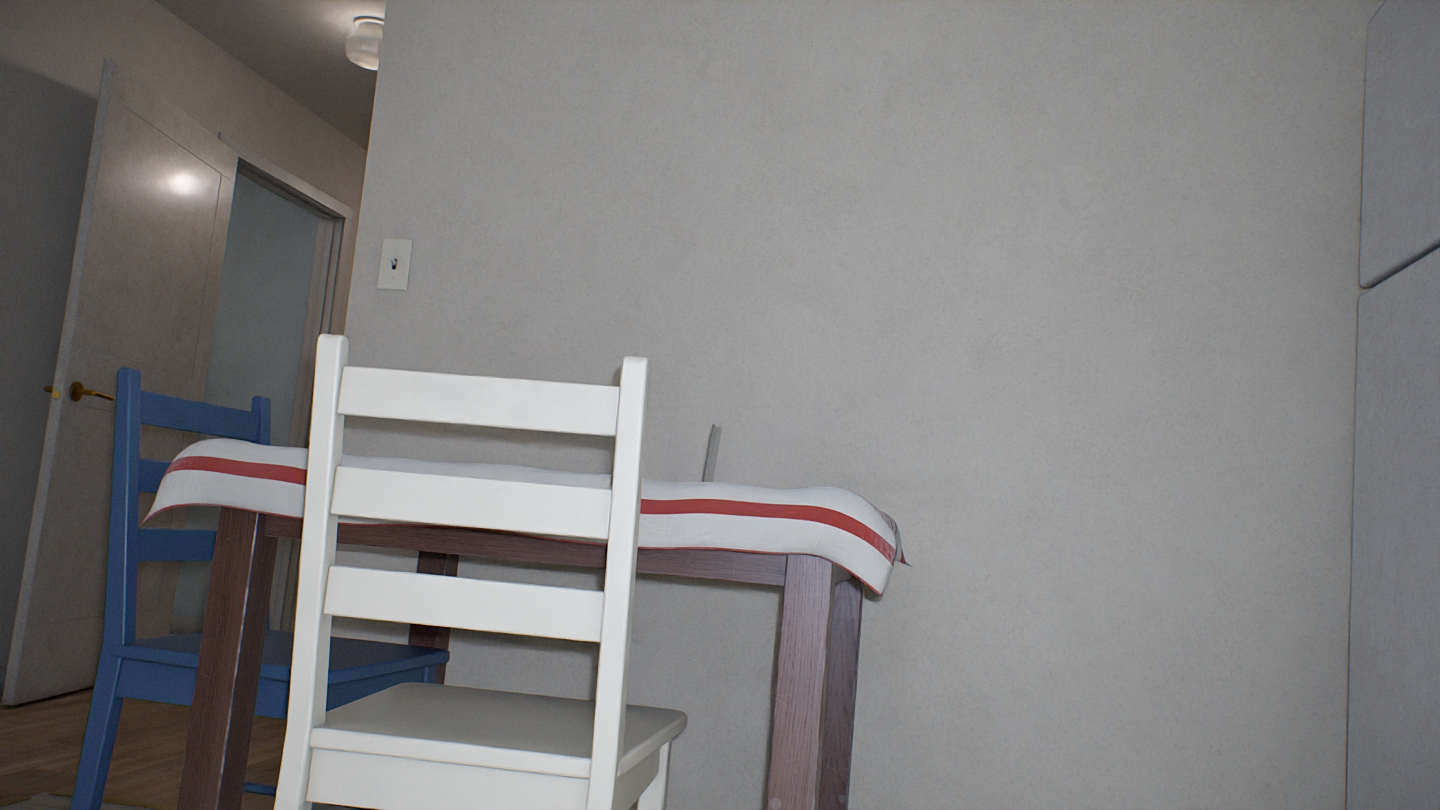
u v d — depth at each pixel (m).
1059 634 2.188
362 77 4.686
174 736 3.253
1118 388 2.227
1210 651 2.137
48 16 3.670
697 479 2.351
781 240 2.385
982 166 2.331
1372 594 1.791
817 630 1.447
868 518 1.423
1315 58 2.243
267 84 4.826
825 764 2.054
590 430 1.234
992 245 2.306
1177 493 2.183
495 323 2.474
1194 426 2.194
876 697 2.232
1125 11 2.320
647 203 2.448
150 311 4.020
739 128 2.433
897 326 2.319
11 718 3.312
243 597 1.591
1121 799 2.131
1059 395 2.245
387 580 1.268
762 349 2.362
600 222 2.461
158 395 1.914
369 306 2.532
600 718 1.226
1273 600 2.130
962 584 2.231
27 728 3.199
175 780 2.773
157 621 4.263
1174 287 2.233
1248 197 2.231
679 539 1.443
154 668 1.775
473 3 2.583
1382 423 1.797
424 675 2.030
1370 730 1.765
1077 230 2.280
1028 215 2.301
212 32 4.369
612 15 2.519
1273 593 2.131
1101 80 2.311
